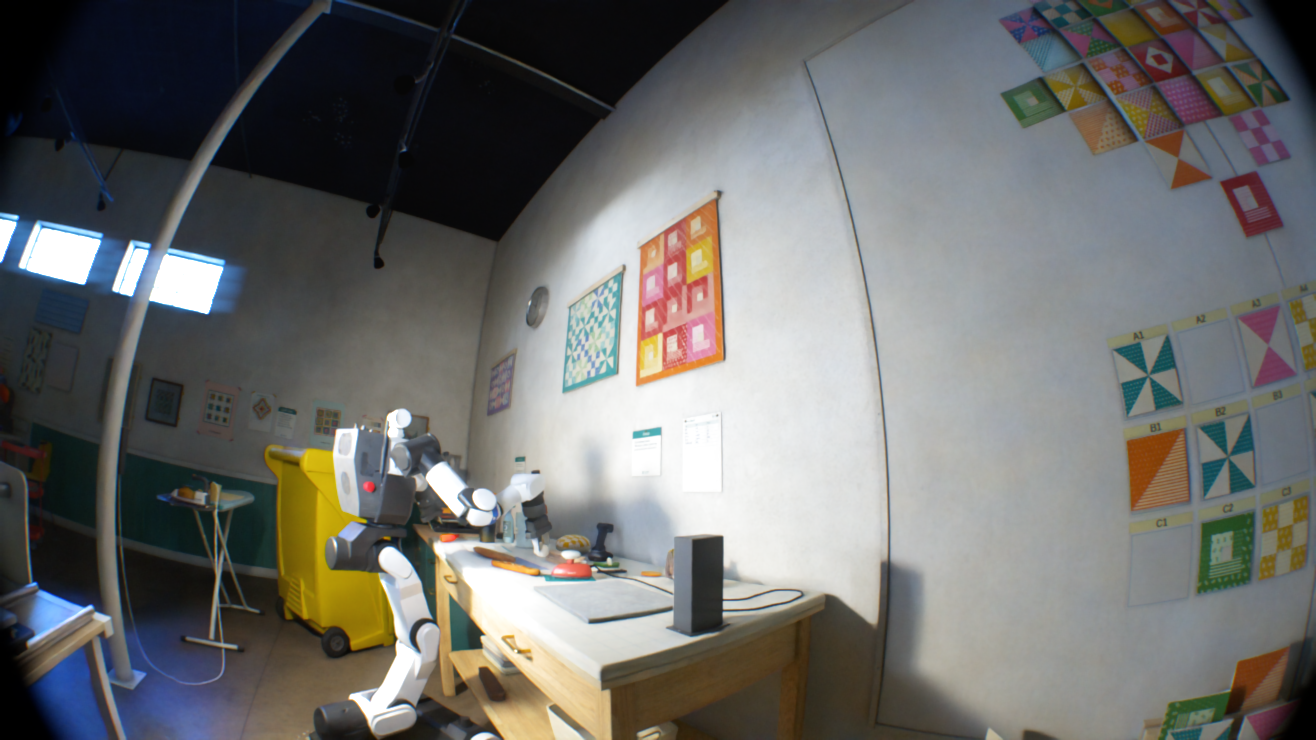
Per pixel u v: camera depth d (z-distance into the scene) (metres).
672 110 2.276
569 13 2.133
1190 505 0.381
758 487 1.385
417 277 4.223
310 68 1.990
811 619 1.061
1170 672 0.293
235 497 1.685
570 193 3.275
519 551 1.799
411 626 1.203
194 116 1.781
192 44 1.122
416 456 1.165
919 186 1.024
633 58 2.561
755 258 1.573
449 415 4.250
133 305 0.812
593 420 2.288
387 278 3.978
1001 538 0.735
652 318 2.002
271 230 3.056
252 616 1.713
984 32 0.810
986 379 0.836
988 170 0.852
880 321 1.090
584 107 2.957
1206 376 0.385
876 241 1.127
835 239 1.301
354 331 3.663
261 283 2.970
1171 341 0.465
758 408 1.448
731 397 1.553
